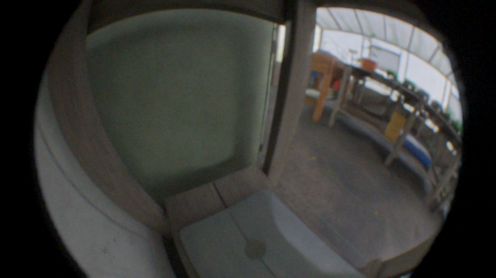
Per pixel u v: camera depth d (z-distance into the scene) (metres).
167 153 0.372
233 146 0.532
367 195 0.522
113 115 0.210
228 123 0.456
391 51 1.203
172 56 0.241
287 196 0.583
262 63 0.396
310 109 1.690
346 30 2.087
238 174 0.434
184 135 0.379
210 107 0.383
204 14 0.215
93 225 0.066
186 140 0.393
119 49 0.144
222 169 0.571
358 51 2.096
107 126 0.206
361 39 1.834
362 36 1.759
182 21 0.200
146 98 0.255
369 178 0.636
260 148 0.651
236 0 0.138
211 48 0.285
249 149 0.602
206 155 0.475
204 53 0.283
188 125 0.371
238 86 0.398
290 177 0.689
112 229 0.118
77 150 0.071
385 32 0.958
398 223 0.260
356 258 0.234
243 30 0.295
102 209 0.120
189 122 0.368
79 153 0.075
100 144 0.106
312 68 1.153
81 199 0.066
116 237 0.114
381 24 0.882
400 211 0.319
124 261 0.082
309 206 0.527
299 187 0.629
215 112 0.403
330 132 1.168
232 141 0.514
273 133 0.366
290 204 0.340
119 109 0.216
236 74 0.370
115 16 0.051
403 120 0.562
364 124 0.939
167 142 0.354
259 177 0.428
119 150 0.257
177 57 0.250
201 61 0.291
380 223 0.333
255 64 0.384
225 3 0.135
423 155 0.373
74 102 0.050
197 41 0.254
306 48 0.236
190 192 0.352
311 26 0.205
